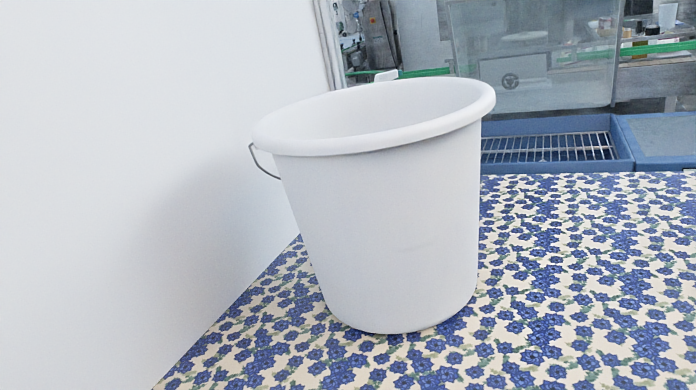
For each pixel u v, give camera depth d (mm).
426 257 512
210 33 654
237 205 712
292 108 635
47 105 440
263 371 553
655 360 467
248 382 540
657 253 633
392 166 451
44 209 437
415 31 5190
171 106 587
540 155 1673
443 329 568
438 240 509
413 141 426
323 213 498
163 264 575
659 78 1795
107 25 500
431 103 654
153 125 560
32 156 427
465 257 552
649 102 2043
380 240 493
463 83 594
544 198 847
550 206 814
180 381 561
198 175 633
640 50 1782
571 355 494
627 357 478
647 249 646
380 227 485
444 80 627
